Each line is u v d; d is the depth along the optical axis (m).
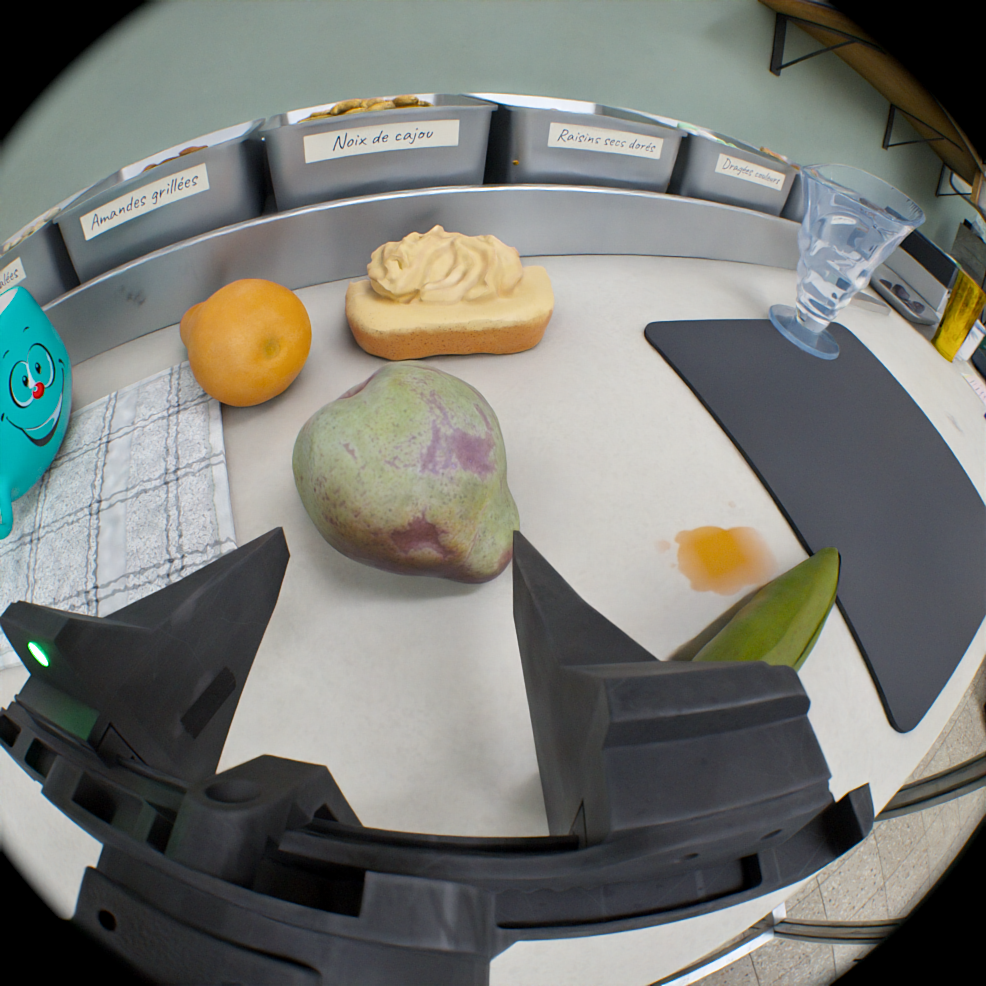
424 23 0.288
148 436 0.212
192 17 0.171
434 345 0.246
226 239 0.254
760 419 0.245
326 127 0.233
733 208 0.351
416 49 0.315
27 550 0.160
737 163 0.327
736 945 0.488
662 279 0.350
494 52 0.337
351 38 0.281
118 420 0.219
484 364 0.259
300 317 0.211
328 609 0.169
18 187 0.200
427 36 0.303
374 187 0.286
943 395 0.325
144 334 0.278
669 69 0.374
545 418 0.236
